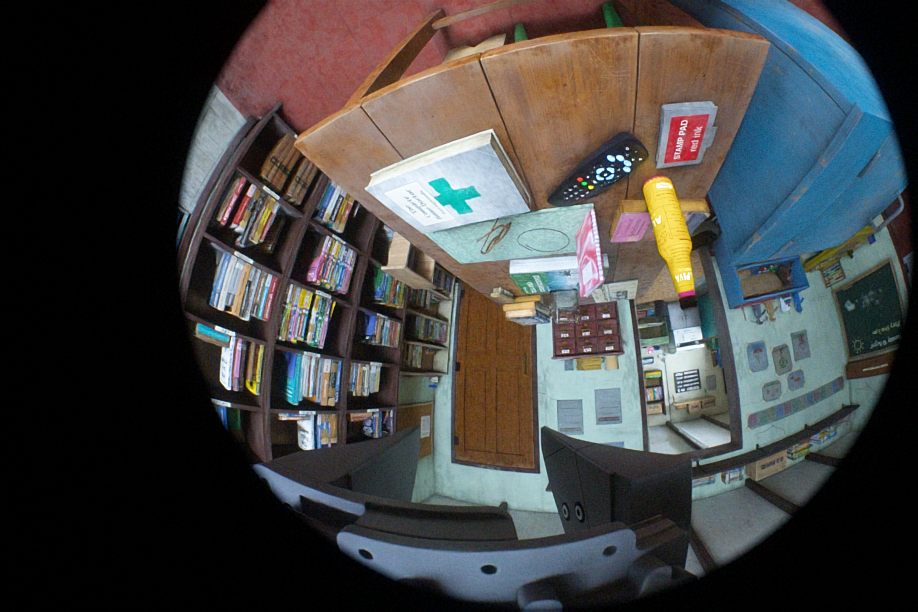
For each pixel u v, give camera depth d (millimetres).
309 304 983
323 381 953
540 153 371
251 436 495
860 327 1347
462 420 2097
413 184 368
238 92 609
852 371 1306
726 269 2132
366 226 1518
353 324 1233
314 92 806
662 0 343
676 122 296
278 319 777
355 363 1197
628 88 273
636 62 241
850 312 1521
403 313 1710
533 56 238
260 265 726
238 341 557
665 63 238
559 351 1882
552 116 312
